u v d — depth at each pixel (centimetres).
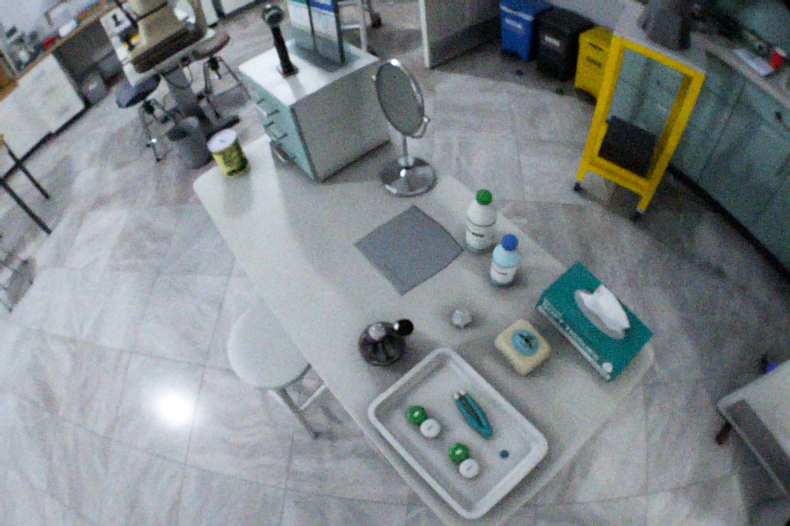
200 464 143.0
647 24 114.2
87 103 330.2
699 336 145.2
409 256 93.6
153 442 148.6
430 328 84.1
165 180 234.2
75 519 126.7
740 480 107.2
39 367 172.7
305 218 102.9
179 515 131.0
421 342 82.8
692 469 116.7
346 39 297.9
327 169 106.8
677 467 119.0
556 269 87.6
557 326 79.3
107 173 251.5
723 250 164.6
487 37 273.0
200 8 173.3
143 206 224.9
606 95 140.6
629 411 135.5
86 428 152.7
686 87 139.0
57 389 164.8
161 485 138.1
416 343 82.8
